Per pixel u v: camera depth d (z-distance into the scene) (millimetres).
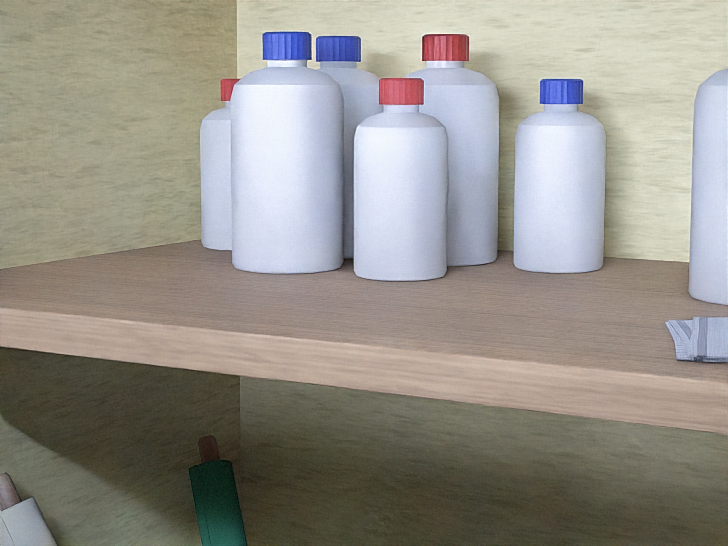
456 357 915
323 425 1618
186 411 1586
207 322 1035
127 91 1467
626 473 1447
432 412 1548
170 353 1026
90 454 1455
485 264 1369
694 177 1137
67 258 1408
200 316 1061
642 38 1392
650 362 889
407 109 1253
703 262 1127
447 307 1106
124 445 1500
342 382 958
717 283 1117
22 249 1355
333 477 1619
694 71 1370
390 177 1236
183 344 1020
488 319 1050
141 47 1482
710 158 1114
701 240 1128
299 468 1640
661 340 966
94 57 1422
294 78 1283
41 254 1377
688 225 1389
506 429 1507
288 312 1080
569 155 1288
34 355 1378
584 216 1299
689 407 843
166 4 1511
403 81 1246
